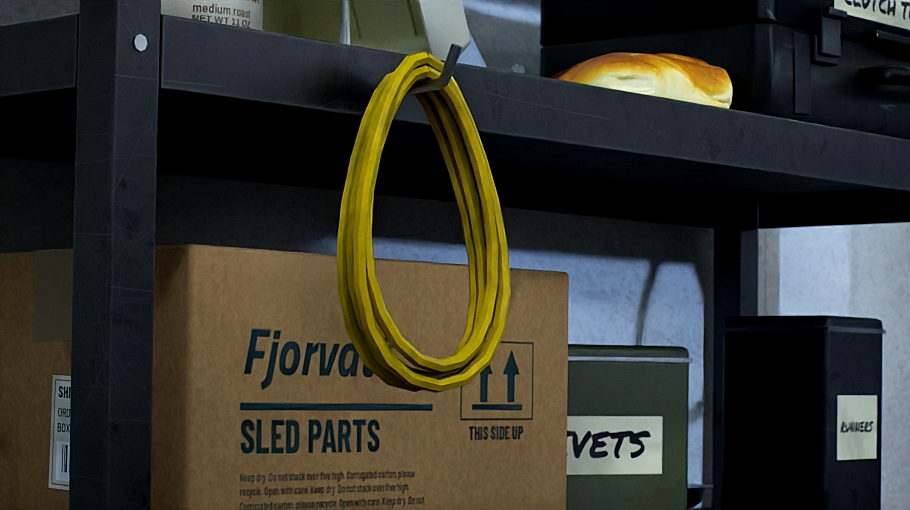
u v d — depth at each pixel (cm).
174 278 146.0
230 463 147.0
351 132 187.1
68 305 152.6
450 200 216.0
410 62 145.9
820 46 192.4
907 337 279.0
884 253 275.6
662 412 194.9
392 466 158.3
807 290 263.0
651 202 238.7
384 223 212.0
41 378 154.1
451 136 150.0
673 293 244.1
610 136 167.6
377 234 211.3
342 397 154.8
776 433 205.2
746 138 180.3
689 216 243.5
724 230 246.2
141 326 134.5
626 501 193.0
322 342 153.6
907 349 278.9
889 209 236.3
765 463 205.7
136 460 133.8
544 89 162.3
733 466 207.6
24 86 139.3
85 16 135.6
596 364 192.4
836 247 267.8
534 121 161.3
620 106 168.6
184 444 144.6
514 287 168.7
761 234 256.5
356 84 148.4
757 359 206.8
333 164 204.8
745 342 207.6
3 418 156.6
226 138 192.6
